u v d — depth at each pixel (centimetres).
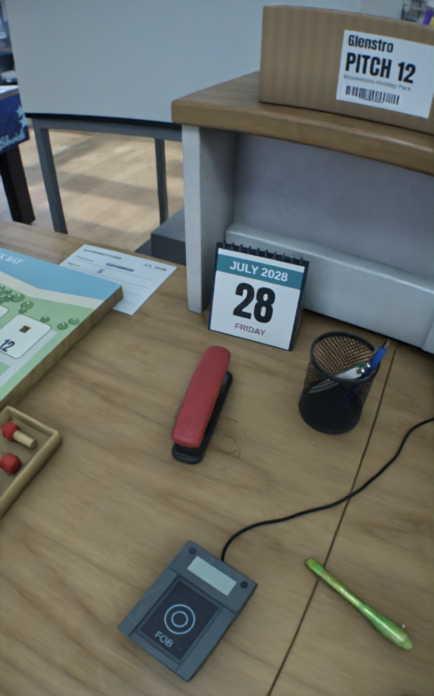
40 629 37.1
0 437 51.8
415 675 34.0
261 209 64.0
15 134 201.4
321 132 41.6
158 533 44.7
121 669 35.0
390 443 52.6
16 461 47.7
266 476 49.6
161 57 79.6
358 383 46.7
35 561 41.9
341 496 47.7
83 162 315.0
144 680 34.4
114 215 249.4
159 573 41.7
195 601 38.1
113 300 69.6
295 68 41.5
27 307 66.3
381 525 45.1
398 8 92.5
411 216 53.8
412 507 46.4
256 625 38.1
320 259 61.4
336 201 57.6
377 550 43.1
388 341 44.8
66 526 44.8
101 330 66.5
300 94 43.3
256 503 47.2
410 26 34.0
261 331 63.7
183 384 59.1
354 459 51.0
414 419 55.1
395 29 34.8
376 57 37.5
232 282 61.5
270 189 61.1
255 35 69.4
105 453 51.4
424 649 35.6
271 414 55.7
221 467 50.4
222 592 38.4
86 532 44.5
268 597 40.0
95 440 52.7
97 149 335.9
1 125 191.2
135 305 70.6
